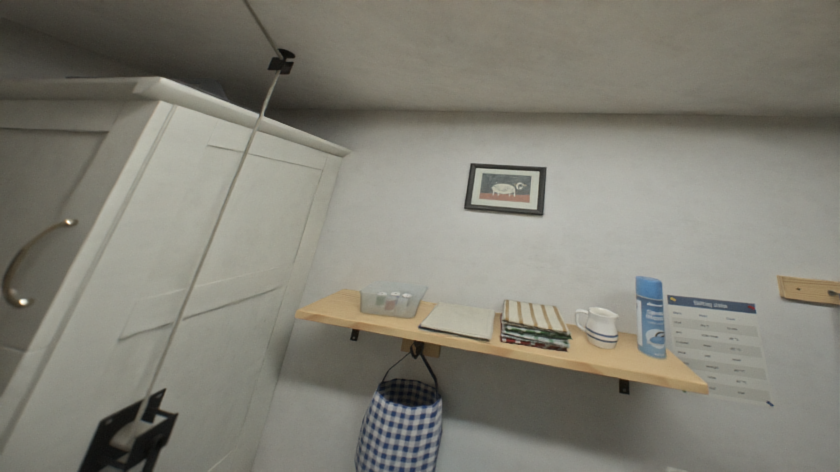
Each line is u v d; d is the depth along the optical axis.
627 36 0.520
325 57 0.695
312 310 0.685
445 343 0.601
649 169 0.828
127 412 0.485
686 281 0.725
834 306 0.660
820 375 0.627
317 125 1.089
